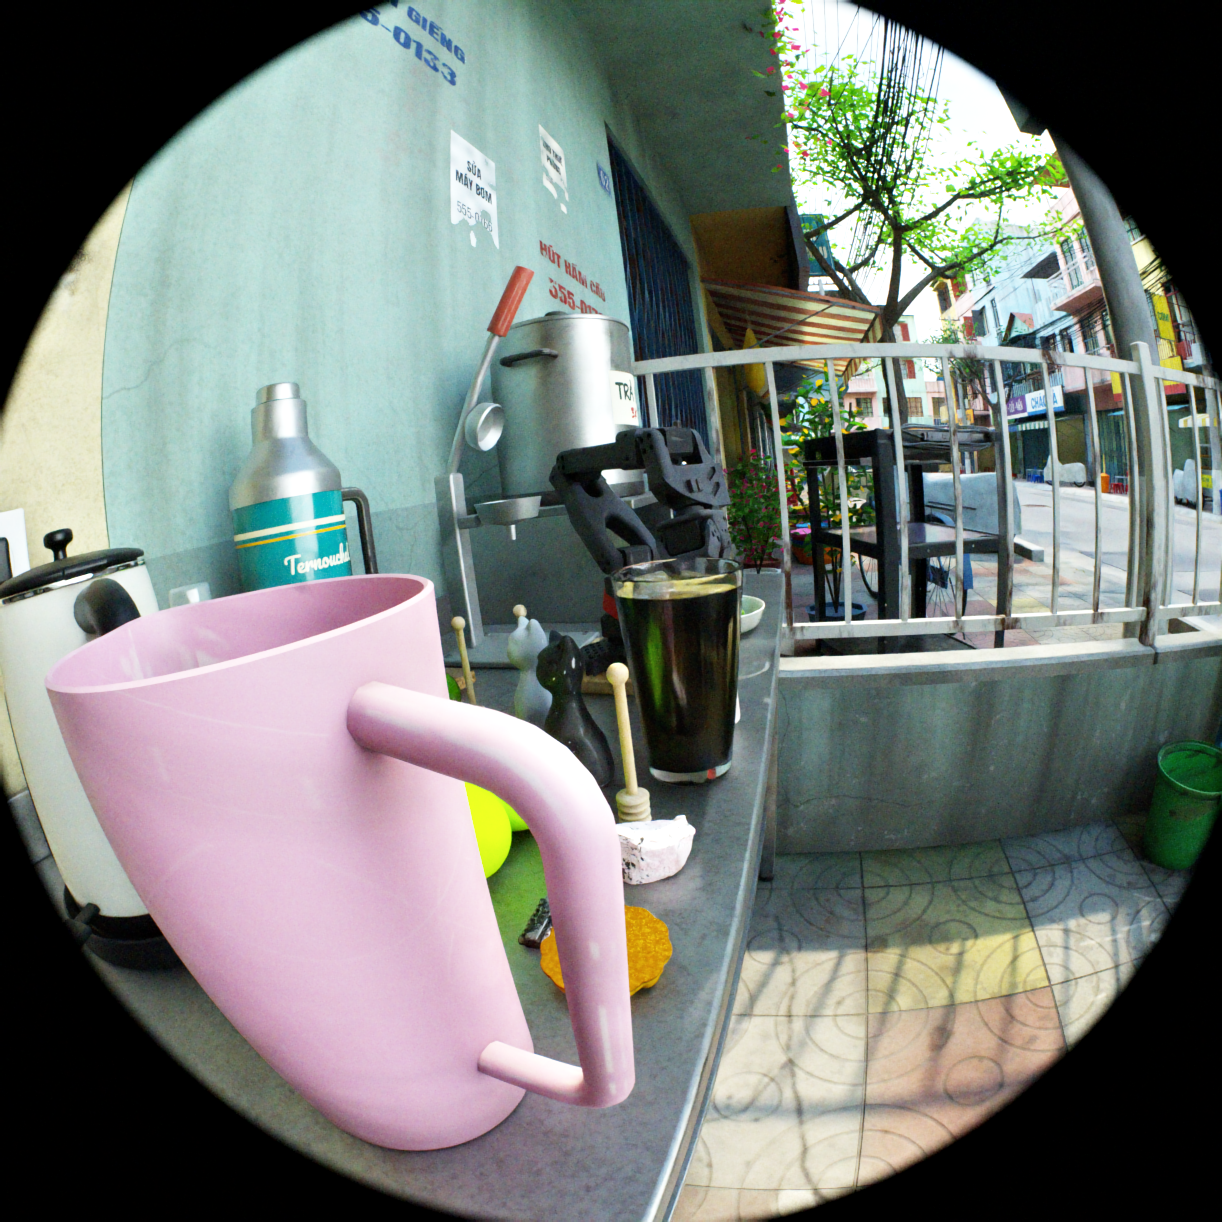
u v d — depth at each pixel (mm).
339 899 99
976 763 1151
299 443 474
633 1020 193
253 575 457
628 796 338
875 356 1078
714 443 1230
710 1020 188
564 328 844
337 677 100
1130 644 1010
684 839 294
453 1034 123
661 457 459
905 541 1153
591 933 90
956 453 1074
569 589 888
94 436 352
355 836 103
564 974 96
